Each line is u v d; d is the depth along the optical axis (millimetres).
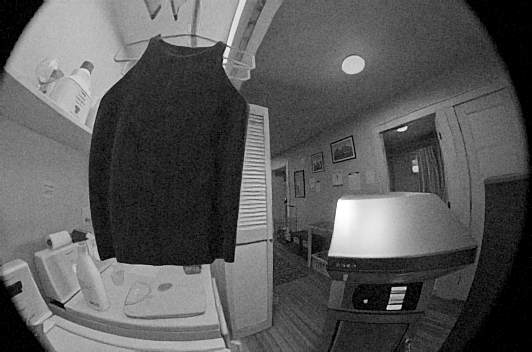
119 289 330
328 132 2486
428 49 472
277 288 1623
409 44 542
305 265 2208
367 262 316
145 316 247
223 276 994
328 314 498
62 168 361
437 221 271
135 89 238
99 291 214
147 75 250
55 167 313
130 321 212
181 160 266
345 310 462
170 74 271
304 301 1291
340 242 421
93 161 196
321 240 2435
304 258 2460
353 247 378
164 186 247
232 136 319
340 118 2091
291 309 1185
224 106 321
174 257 236
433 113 828
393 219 402
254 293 947
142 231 221
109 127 220
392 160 3422
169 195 250
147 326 223
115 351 96
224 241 289
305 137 3013
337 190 2299
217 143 308
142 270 518
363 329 615
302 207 3208
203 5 528
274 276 1937
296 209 3422
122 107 231
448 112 652
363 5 420
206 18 632
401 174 3136
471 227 429
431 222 285
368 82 1178
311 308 1151
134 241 210
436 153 2104
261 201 1068
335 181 2348
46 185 255
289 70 1198
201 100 293
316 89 1457
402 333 257
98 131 202
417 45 506
